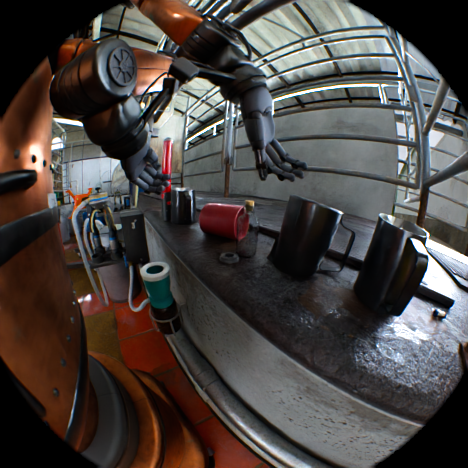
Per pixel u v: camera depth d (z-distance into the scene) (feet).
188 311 1.139
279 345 0.420
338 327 0.406
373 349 0.281
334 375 0.268
